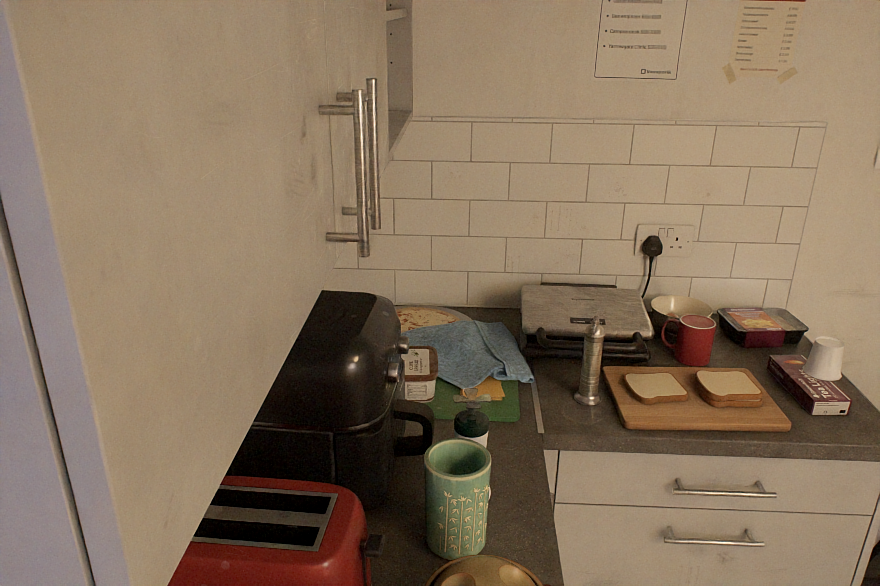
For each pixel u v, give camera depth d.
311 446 1.077
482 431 1.102
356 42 0.871
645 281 1.879
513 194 1.804
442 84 1.712
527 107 1.723
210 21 0.386
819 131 1.703
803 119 1.701
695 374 1.498
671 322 1.719
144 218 0.314
